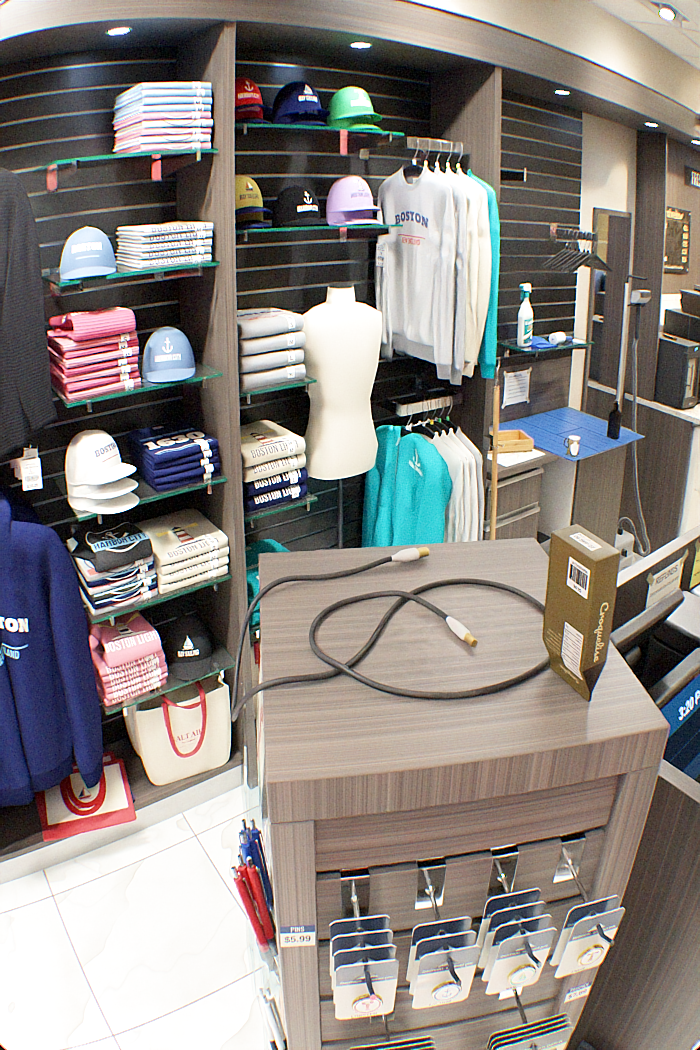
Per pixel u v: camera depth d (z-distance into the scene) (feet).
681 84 10.963
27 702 6.710
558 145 11.631
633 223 13.630
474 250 8.541
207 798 8.950
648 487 14.706
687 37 9.031
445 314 8.621
